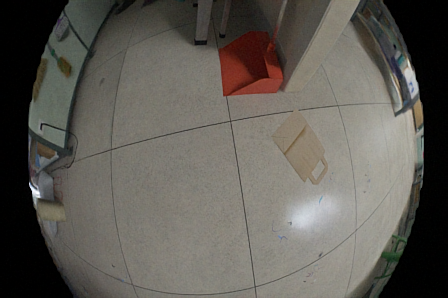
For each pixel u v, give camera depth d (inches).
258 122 21.62
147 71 24.00
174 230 18.39
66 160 20.17
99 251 16.38
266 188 19.65
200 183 19.84
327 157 20.44
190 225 18.61
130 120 21.89
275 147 20.84
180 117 21.84
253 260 17.46
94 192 19.05
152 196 19.36
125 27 28.59
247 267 17.22
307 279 16.09
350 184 19.32
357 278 13.88
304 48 13.69
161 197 19.36
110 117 22.15
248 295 16.03
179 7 28.75
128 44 26.40
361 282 12.96
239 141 21.03
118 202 18.94
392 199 17.28
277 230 18.35
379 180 19.00
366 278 12.78
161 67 24.05
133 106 22.45
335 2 6.40
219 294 16.14
